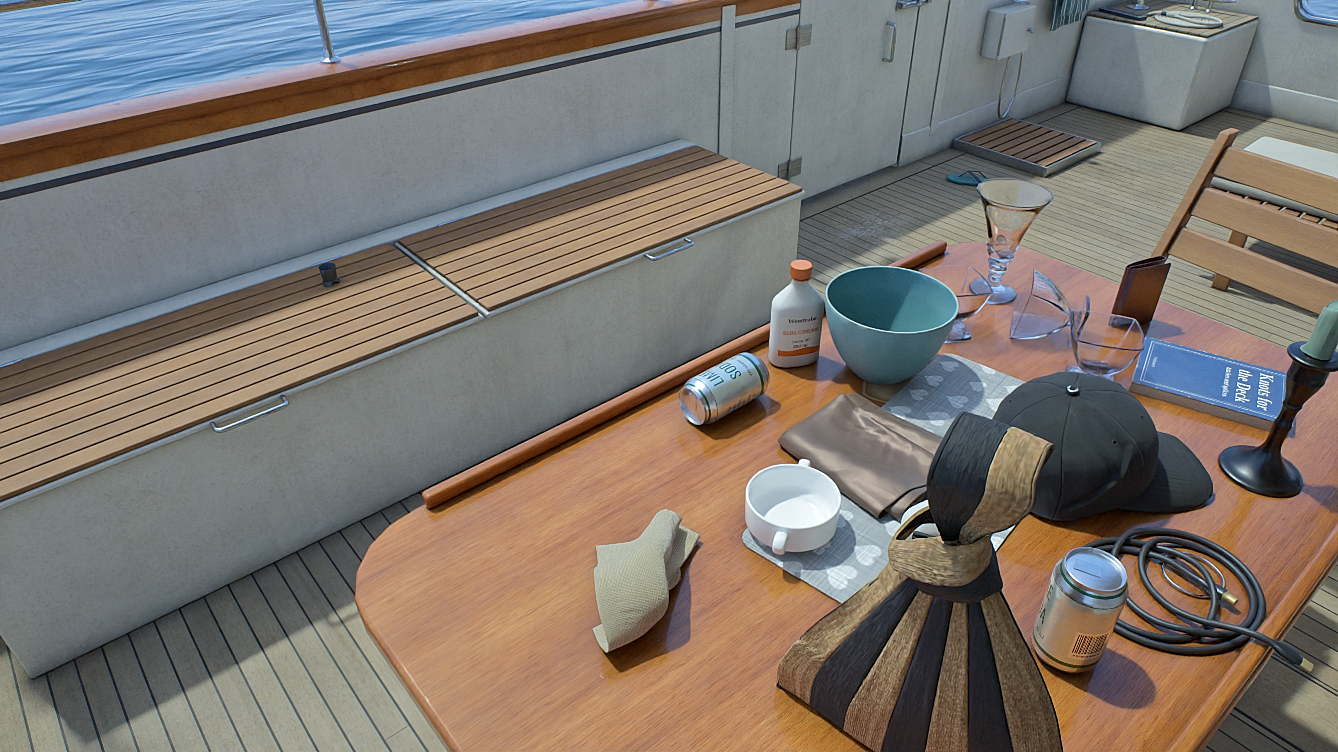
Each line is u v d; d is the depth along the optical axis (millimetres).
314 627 1818
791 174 3417
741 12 2887
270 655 1760
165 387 1786
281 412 1815
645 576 871
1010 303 1433
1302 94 4272
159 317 2016
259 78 2077
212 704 1667
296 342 1919
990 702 670
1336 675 1684
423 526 1024
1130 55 4262
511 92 2469
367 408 1950
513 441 2290
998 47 3824
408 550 992
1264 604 902
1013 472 564
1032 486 561
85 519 1642
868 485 1038
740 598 929
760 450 1131
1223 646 860
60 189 1859
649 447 1139
